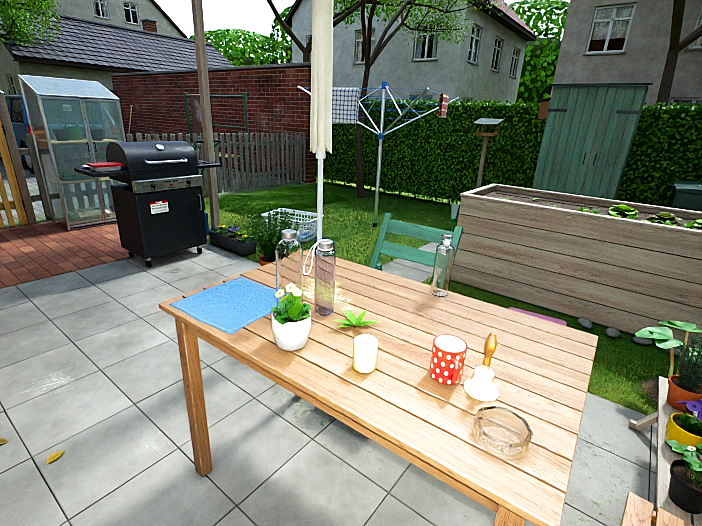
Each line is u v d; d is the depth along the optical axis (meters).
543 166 4.641
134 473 1.485
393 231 2.058
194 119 8.028
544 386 0.938
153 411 1.794
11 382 1.935
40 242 3.882
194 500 1.393
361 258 3.857
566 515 1.402
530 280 2.979
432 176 6.305
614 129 4.126
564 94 4.324
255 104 8.267
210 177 3.960
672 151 4.405
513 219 2.941
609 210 3.055
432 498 1.442
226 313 1.205
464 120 5.743
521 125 5.289
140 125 11.595
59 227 4.386
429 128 6.118
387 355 1.032
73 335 2.351
